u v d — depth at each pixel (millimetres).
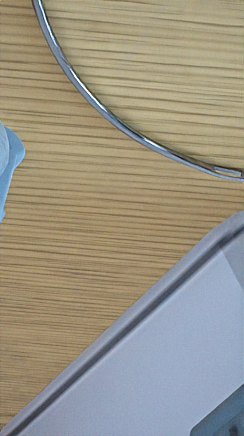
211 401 218
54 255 219
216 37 166
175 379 226
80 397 258
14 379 268
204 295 214
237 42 166
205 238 212
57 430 269
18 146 86
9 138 86
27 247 217
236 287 206
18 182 199
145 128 185
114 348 243
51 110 181
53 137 187
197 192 200
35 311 239
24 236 214
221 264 209
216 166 192
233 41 166
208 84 175
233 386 211
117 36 166
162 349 228
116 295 232
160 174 195
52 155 192
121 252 218
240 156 190
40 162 193
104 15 162
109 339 244
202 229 210
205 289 214
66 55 170
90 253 218
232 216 205
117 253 218
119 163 193
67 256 219
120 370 242
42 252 218
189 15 162
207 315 214
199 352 218
